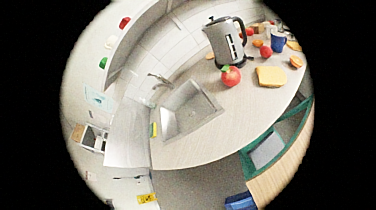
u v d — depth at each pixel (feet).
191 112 1.605
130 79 1.354
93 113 1.281
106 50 0.575
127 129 1.158
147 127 1.674
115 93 1.382
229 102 0.712
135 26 0.385
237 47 0.539
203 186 2.035
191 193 2.021
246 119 0.525
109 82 0.804
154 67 1.396
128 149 0.915
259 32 0.525
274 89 0.375
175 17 0.679
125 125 1.166
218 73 0.980
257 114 0.463
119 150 0.750
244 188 0.987
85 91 0.698
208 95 0.932
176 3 0.368
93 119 1.424
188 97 1.762
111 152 0.597
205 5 0.484
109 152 0.565
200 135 0.771
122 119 1.172
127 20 0.278
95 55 0.454
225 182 1.659
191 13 0.648
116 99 1.518
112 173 1.890
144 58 1.154
